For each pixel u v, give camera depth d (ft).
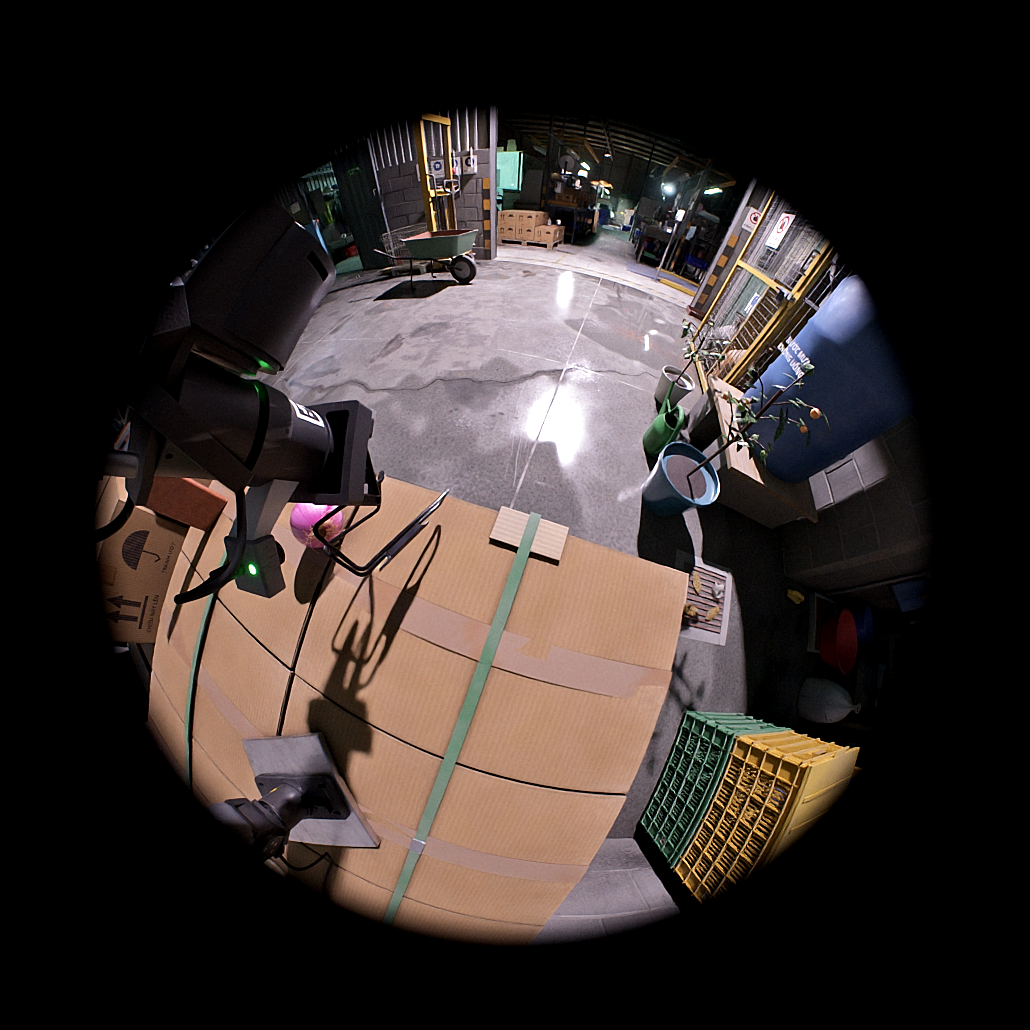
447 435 3.848
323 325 5.669
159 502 0.583
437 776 0.686
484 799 0.673
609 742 0.780
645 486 3.486
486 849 0.557
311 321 5.940
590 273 7.748
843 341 0.915
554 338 5.074
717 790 1.281
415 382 4.325
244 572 0.296
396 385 4.297
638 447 3.954
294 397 4.274
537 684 0.875
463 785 0.695
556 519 3.415
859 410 1.103
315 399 4.210
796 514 2.866
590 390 4.401
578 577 1.029
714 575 3.197
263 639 0.825
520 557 1.028
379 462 3.635
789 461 2.300
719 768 1.465
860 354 0.795
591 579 1.028
